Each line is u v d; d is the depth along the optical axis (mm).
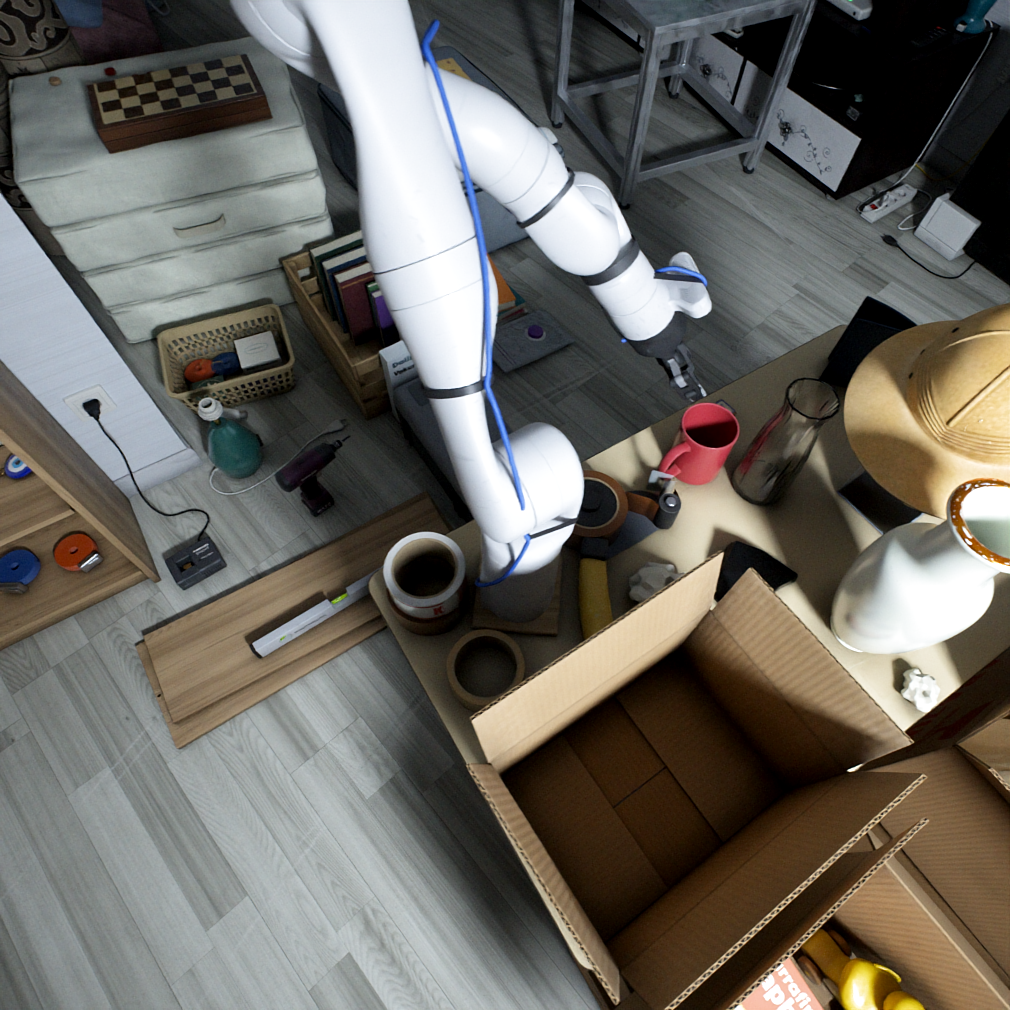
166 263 1885
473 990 1284
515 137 563
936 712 1110
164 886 1360
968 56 2161
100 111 1600
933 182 2532
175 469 1815
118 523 1561
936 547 671
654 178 2512
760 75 2440
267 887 1362
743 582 655
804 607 902
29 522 1339
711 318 2161
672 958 525
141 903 1345
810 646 615
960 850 968
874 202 2402
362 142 464
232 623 1602
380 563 1685
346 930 1328
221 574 1698
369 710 1539
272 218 1887
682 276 755
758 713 743
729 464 1013
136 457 1724
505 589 783
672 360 838
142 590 1673
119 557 1627
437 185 489
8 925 1324
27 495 1370
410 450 1891
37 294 1279
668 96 2784
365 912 1344
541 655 865
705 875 671
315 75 506
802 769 721
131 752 1485
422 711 1540
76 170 1605
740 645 704
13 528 1332
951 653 874
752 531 958
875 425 796
